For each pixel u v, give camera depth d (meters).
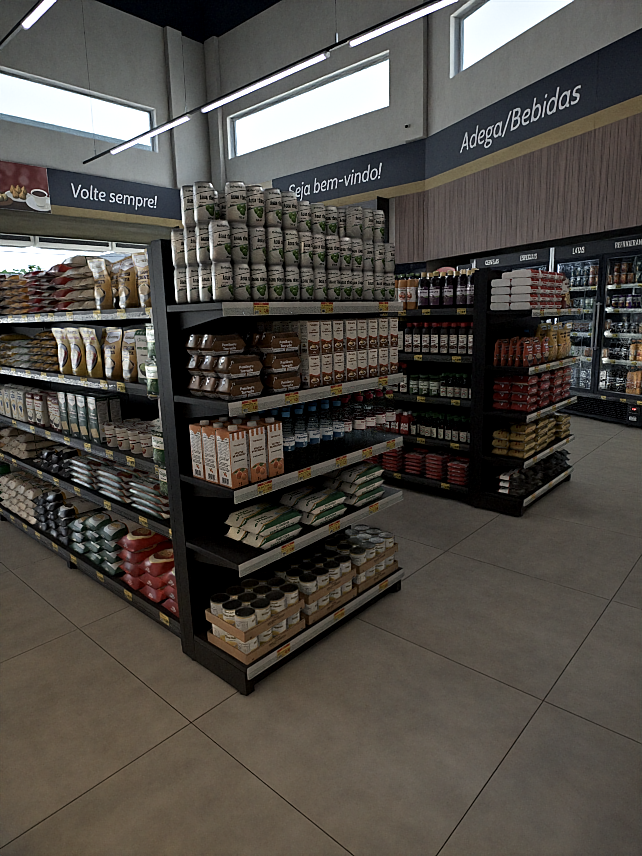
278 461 1.896
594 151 5.812
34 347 2.963
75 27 9.589
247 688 1.895
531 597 2.520
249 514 1.979
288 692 1.930
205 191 1.631
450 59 7.845
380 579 2.468
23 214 9.024
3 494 3.584
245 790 1.528
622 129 5.486
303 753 1.655
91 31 9.803
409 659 2.096
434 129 8.347
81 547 2.828
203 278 1.683
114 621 2.413
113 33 10.104
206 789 1.534
